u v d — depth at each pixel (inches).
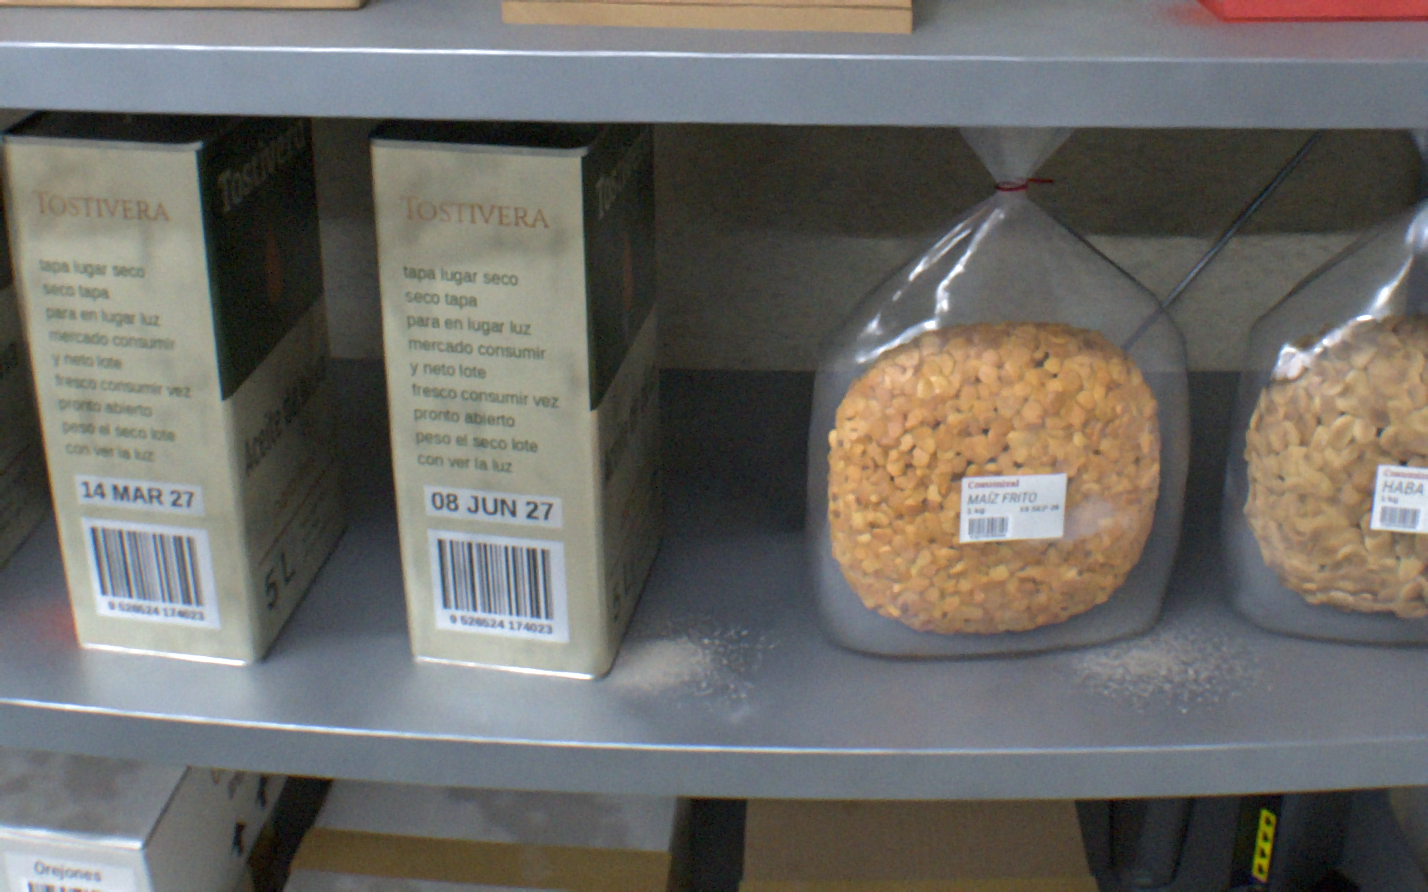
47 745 33.48
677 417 48.02
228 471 34.11
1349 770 33.27
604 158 34.16
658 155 50.45
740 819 52.67
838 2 31.66
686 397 49.31
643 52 29.92
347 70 29.99
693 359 51.93
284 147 37.07
